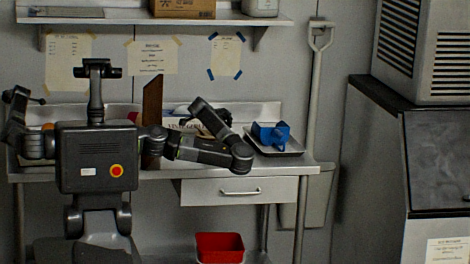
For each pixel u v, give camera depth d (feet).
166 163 12.767
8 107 13.840
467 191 12.872
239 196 12.910
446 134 12.939
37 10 13.055
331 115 15.150
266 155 13.199
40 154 11.086
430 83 13.080
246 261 14.966
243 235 15.455
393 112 13.104
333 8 14.600
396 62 13.780
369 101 13.966
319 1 14.514
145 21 13.080
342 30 14.746
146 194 14.848
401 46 13.582
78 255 10.988
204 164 12.815
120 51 14.050
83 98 14.143
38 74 13.877
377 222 13.743
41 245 13.918
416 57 13.128
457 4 12.806
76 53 13.894
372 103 13.854
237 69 14.536
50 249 13.808
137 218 14.939
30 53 13.756
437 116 12.952
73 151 10.984
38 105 13.933
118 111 14.239
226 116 12.793
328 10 14.592
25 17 12.723
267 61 14.623
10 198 14.364
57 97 14.048
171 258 14.916
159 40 14.117
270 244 15.620
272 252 15.675
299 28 14.575
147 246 15.127
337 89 15.035
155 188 14.851
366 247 14.175
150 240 15.107
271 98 14.827
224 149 11.569
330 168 15.075
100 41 13.936
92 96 11.150
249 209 15.335
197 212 15.142
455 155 12.919
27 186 14.366
